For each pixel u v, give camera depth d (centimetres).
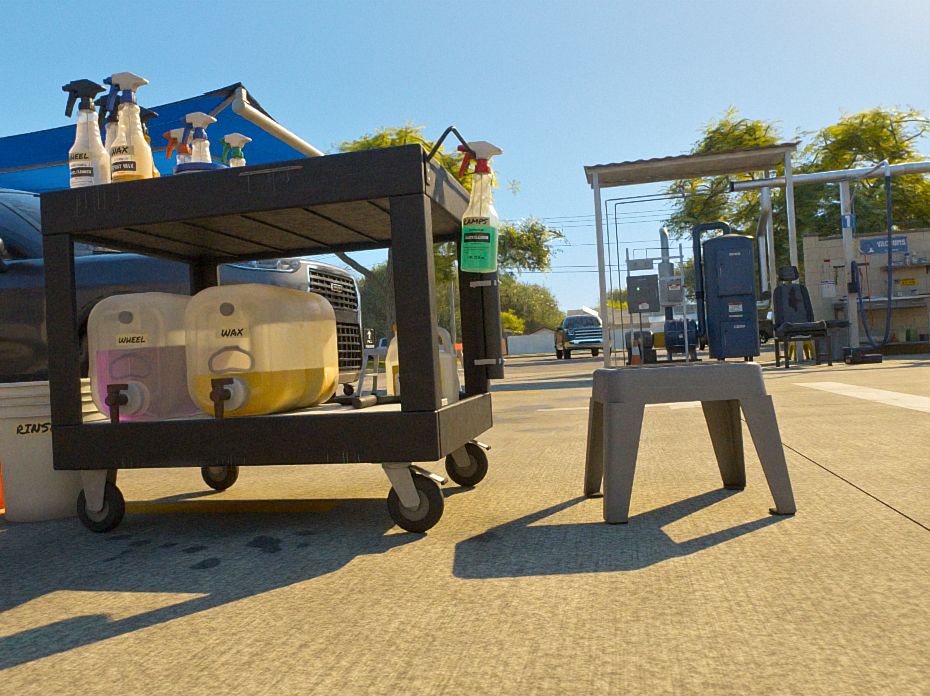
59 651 93.5
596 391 162.6
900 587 99.1
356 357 494.1
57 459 159.5
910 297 1058.3
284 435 146.8
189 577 123.8
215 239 187.6
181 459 152.3
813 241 1136.3
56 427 159.6
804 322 879.9
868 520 135.5
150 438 154.0
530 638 88.8
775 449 144.1
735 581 105.5
